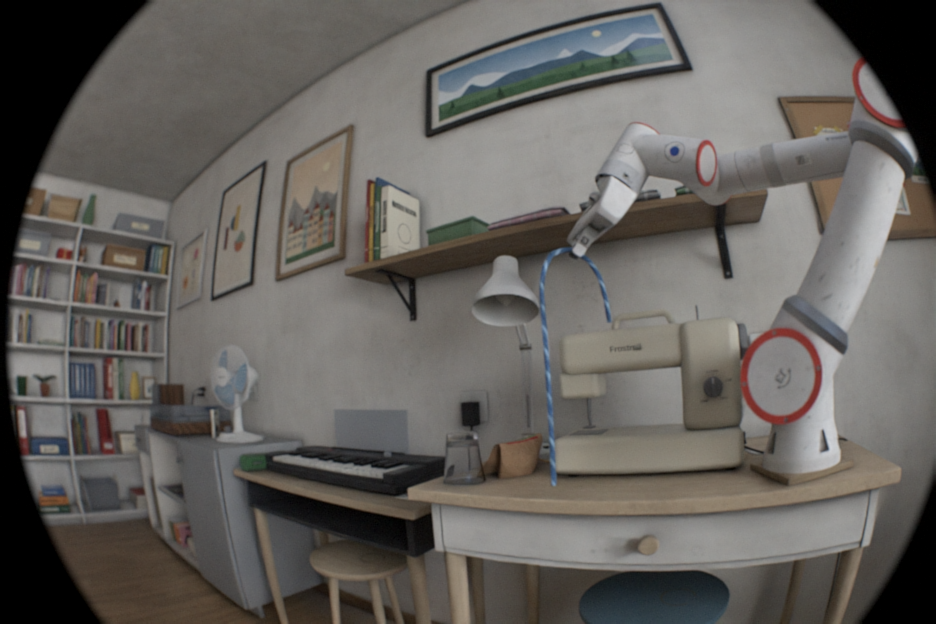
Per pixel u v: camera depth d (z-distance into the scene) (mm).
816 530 439
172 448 1885
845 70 716
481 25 1381
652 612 643
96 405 2120
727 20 918
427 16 1508
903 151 261
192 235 2451
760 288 915
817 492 429
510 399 1233
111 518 1858
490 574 1221
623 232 1040
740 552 499
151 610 1040
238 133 2175
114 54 1048
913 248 655
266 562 1226
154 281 2557
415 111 1493
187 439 1489
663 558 558
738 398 647
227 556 1250
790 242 872
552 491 681
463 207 1352
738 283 945
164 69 1355
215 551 1304
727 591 641
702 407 675
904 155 262
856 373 761
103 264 2085
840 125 754
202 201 2427
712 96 970
